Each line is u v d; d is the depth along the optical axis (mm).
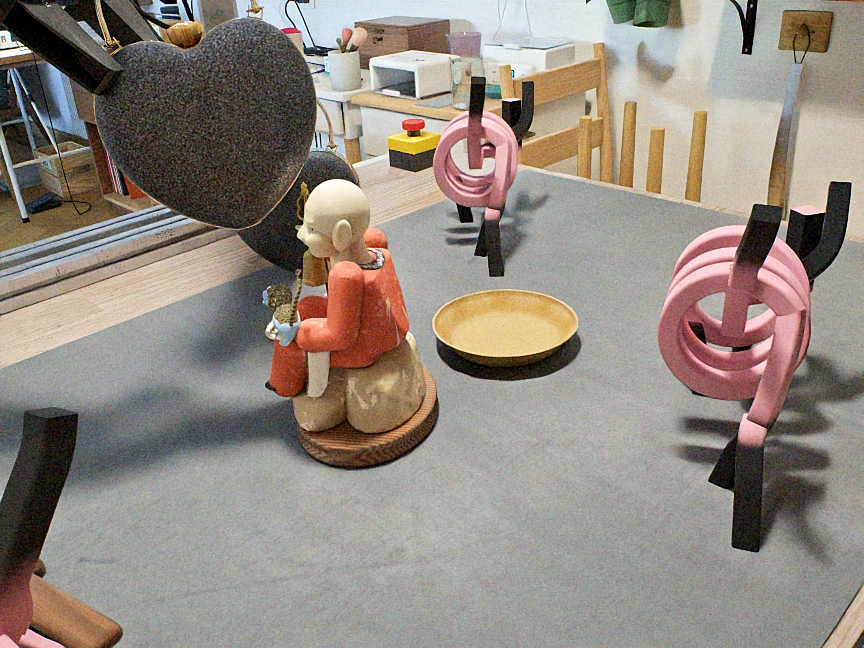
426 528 571
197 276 1012
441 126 1822
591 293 902
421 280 959
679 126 1917
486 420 688
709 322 691
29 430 310
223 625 500
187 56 576
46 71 4728
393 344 639
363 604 510
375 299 615
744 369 629
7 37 3414
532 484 608
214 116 585
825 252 644
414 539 561
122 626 503
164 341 852
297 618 502
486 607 502
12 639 299
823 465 608
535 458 637
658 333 593
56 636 455
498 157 969
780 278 550
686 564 525
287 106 599
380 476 627
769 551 531
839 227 646
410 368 665
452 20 2309
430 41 2223
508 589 515
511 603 504
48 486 307
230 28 582
